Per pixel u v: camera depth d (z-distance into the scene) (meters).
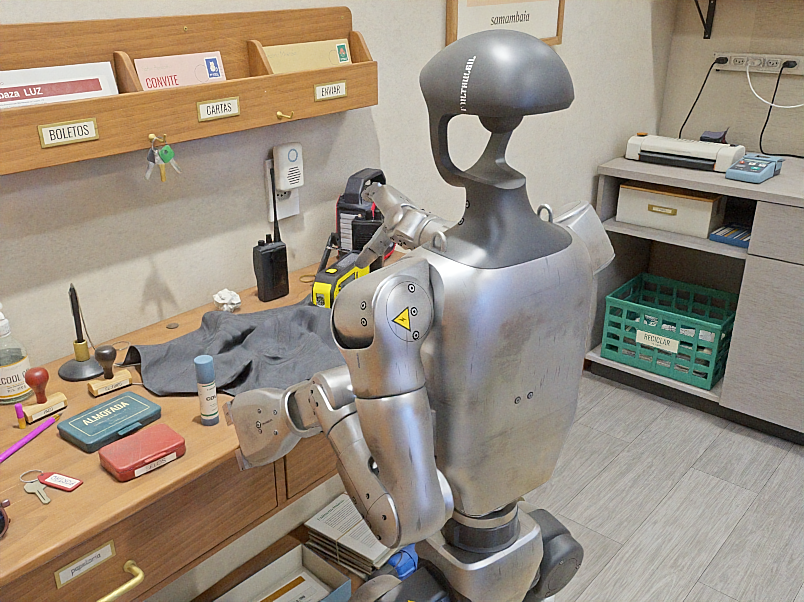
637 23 2.484
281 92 1.359
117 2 1.178
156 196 1.313
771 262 2.236
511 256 0.724
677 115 2.777
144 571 0.983
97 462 0.989
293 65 1.434
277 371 1.196
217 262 1.447
